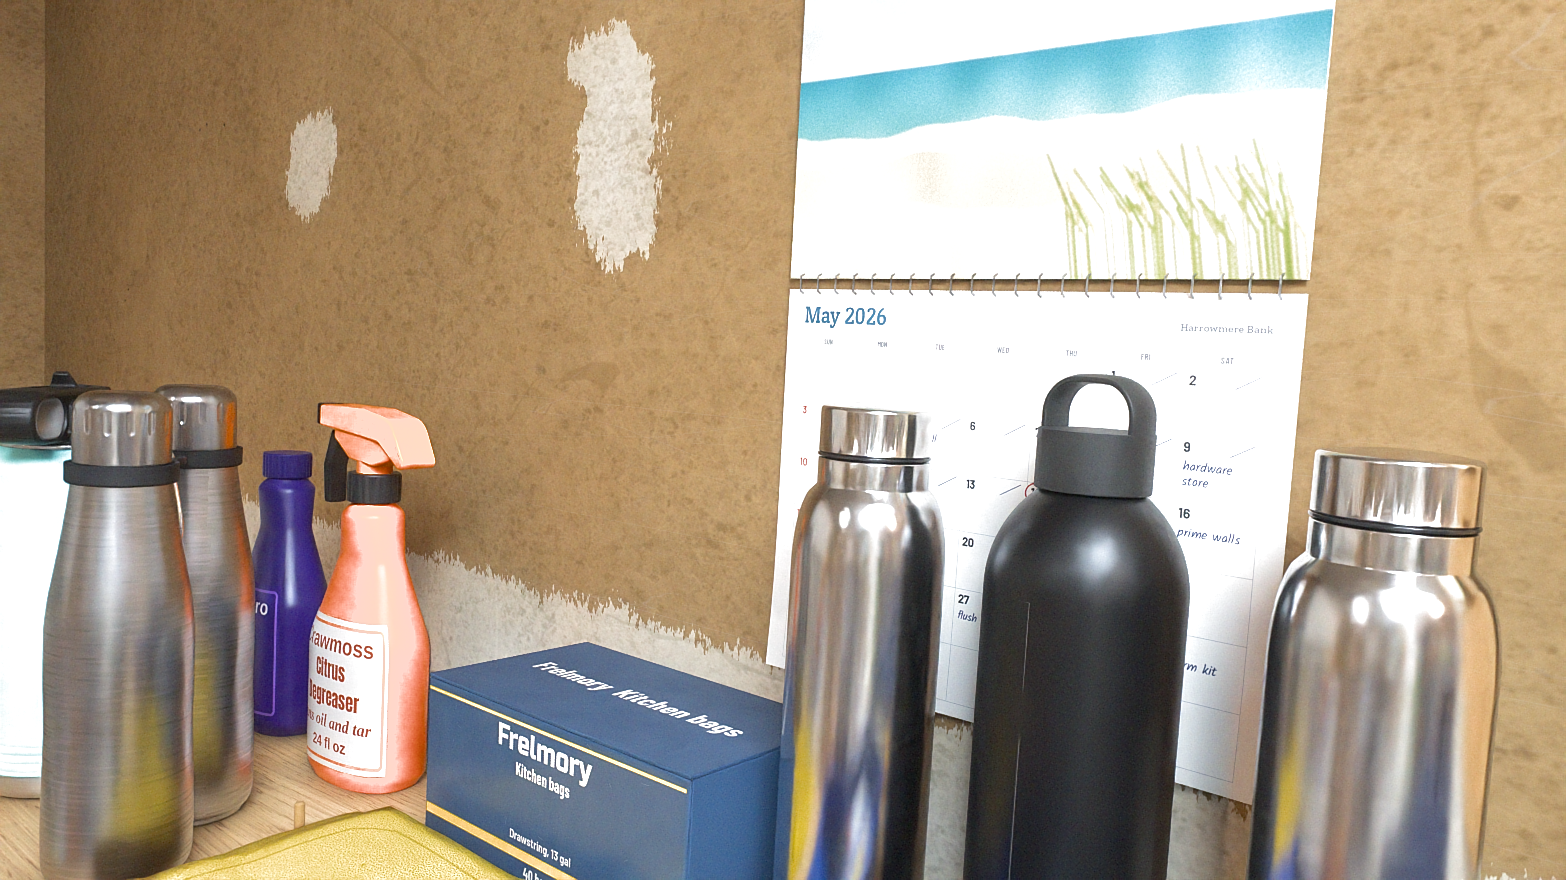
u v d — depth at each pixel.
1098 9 0.533
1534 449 0.430
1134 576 0.455
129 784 0.598
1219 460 0.503
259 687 0.844
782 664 0.665
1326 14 0.469
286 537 0.851
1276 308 0.485
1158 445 0.520
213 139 1.139
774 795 0.596
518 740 0.634
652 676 0.707
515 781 0.636
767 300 0.674
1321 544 0.395
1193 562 0.511
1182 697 0.515
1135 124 0.523
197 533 0.677
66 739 0.590
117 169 1.297
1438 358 0.450
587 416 0.782
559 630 0.807
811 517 0.526
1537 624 0.431
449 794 0.679
